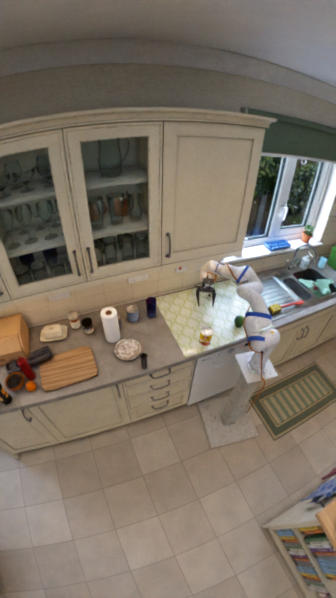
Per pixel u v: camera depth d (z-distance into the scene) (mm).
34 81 809
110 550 1309
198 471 1780
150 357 1519
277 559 1220
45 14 406
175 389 1821
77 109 971
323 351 2663
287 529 1148
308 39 523
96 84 922
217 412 2154
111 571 1192
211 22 547
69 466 1761
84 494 1607
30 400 1263
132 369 1452
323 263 2250
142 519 1497
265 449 1893
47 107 912
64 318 1737
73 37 660
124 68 910
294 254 2104
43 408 1395
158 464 1821
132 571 1203
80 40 698
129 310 1732
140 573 1195
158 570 1216
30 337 1597
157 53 888
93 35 671
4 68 708
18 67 732
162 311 1810
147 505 1578
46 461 1769
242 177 1195
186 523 1479
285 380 2393
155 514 1529
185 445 1943
